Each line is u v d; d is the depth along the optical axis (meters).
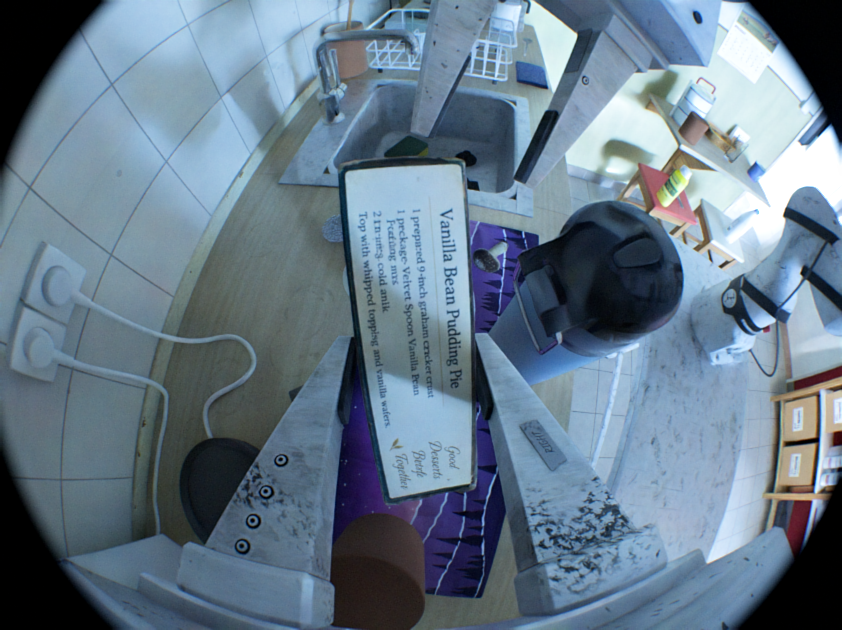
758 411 1.087
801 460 0.651
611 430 1.131
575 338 0.150
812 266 0.171
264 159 0.493
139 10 0.105
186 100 0.265
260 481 0.054
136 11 0.102
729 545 0.783
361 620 0.157
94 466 0.189
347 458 0.321
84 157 0.146
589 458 1.092
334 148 0.491
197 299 0.390
